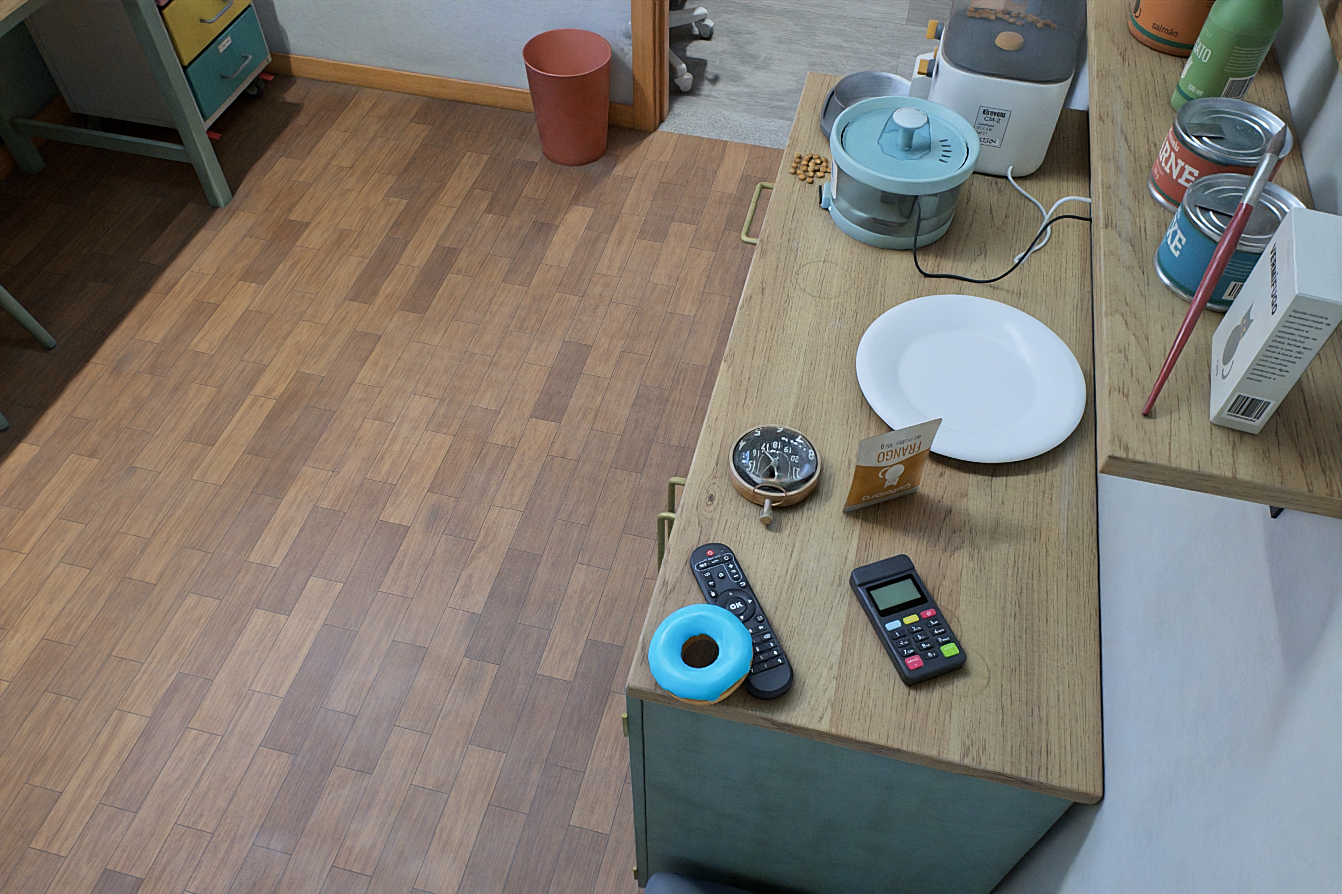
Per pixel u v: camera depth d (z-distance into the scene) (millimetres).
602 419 2198
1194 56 743
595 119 2670
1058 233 1367
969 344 1224
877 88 1539
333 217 2618
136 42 2487
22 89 2713
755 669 936
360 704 1779
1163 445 566
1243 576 702
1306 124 747
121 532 1999
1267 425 577
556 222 2616
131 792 1677
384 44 2880
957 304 1244
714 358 2317
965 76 1341
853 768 986
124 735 1738
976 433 1132
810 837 1165
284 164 2758
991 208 1399
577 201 2672
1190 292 635
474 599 1914
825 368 1204
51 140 2814
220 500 2051
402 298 2430
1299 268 510
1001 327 1229
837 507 1077
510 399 2231
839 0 3357
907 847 1115
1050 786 894
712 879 1387
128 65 2550
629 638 1866
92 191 2674
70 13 2467
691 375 2283
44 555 1964
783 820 1143
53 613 1884
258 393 2234
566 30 2671
